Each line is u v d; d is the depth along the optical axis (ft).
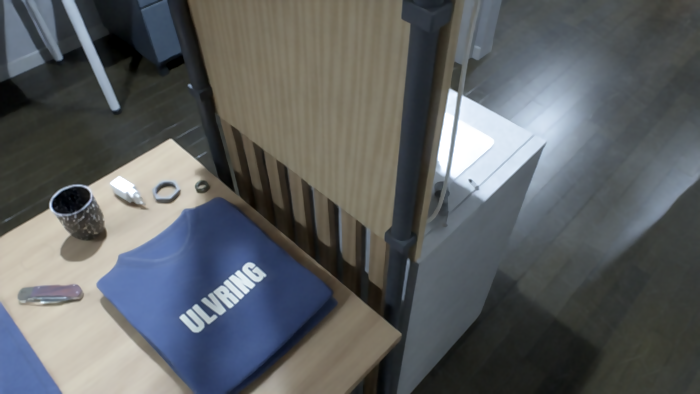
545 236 6.431
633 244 6.352
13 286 3.114
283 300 2.932
